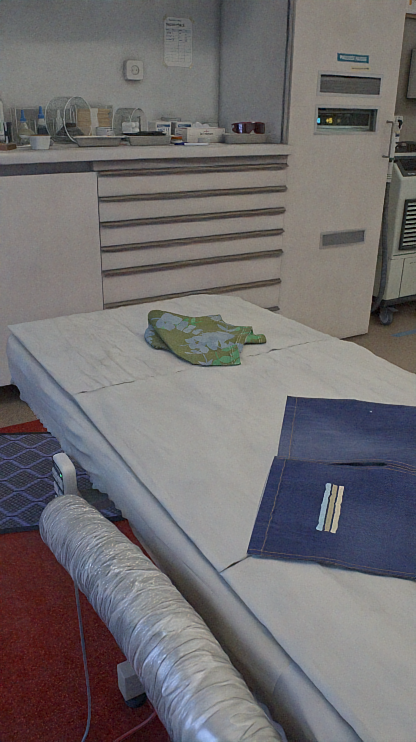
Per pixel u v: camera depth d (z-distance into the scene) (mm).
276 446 884
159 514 766
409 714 494
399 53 2790
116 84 2765
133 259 2487
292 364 1152
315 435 902
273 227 2778
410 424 941
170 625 580
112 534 762
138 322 1399
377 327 3483
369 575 645
